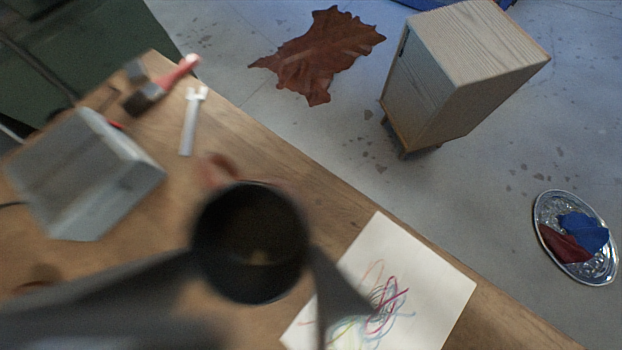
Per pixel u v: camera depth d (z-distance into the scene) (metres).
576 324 0.968
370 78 1.580
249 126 0.467
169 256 0.117
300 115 1.505
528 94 1.429
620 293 0.998
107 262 0.382
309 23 1.854
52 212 0.334
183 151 0.450
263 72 1.682
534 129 1.333
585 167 1.224
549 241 1.067
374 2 1.892
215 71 1.725
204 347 0.051
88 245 0.396
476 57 0.740
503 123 1.364
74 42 1.018
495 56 0.736
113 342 0.050
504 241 1.115
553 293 1.017
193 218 0.133
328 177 0.410
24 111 1.018
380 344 0.309
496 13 0.811
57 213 0.333
